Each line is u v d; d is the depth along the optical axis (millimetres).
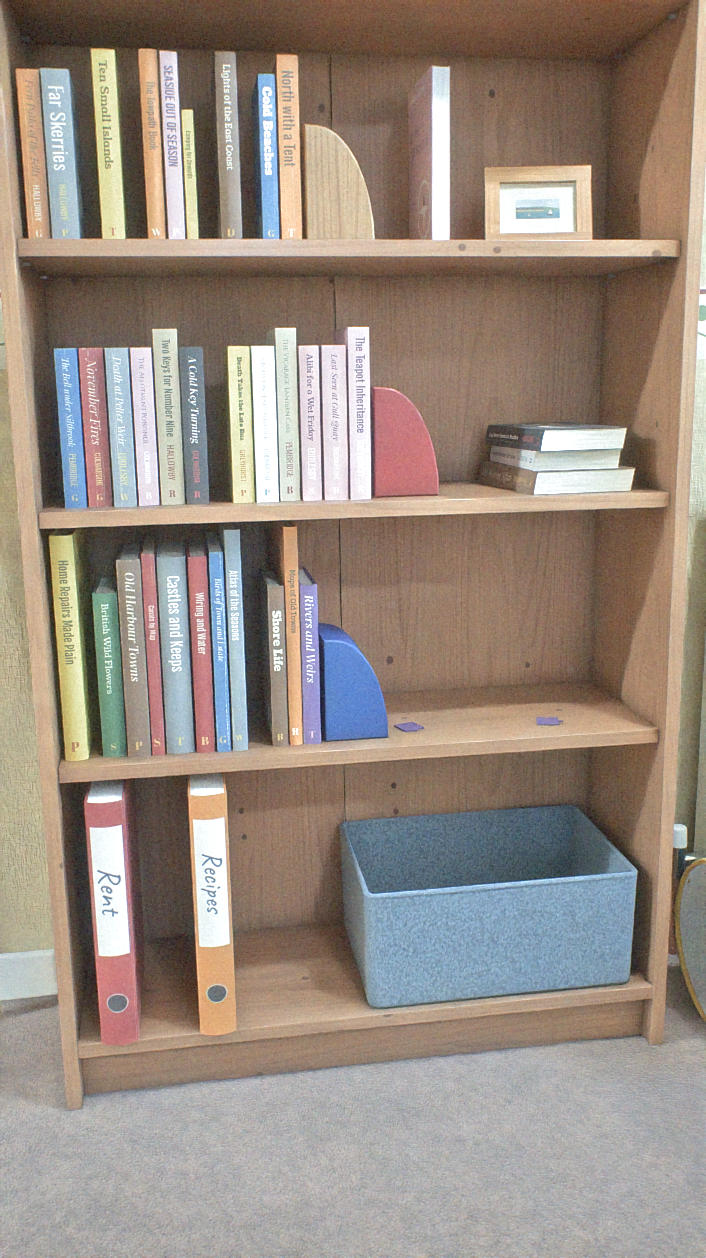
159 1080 1421
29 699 1552
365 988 1452
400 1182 1246
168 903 1615
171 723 1339
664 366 1345
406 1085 1416
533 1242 1156
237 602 1315
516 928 1431
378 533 1547
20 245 1174
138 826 1583
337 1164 1276
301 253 1221
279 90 1227
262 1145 1309
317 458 1307
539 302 1515
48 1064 1472
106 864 1310
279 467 1306
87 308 1426
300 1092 1406
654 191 1349
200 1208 1211
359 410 1298
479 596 1590
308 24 1289
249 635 1549
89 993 1478
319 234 1275
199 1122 1352
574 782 1676
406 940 1410
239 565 1307
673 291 1311
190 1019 1414
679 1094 1390
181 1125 1347
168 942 1609
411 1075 1436
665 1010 1574
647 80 1353
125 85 1378
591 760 1660
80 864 1499
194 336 1453
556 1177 1249
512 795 1664
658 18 1288
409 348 1500
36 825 1592
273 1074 1443
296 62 1224
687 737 1725
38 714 1267
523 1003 1447
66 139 1203
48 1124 1353
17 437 1199
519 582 1595
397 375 1505
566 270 1433
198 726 1341
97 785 1358
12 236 1157
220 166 1238
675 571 1352
